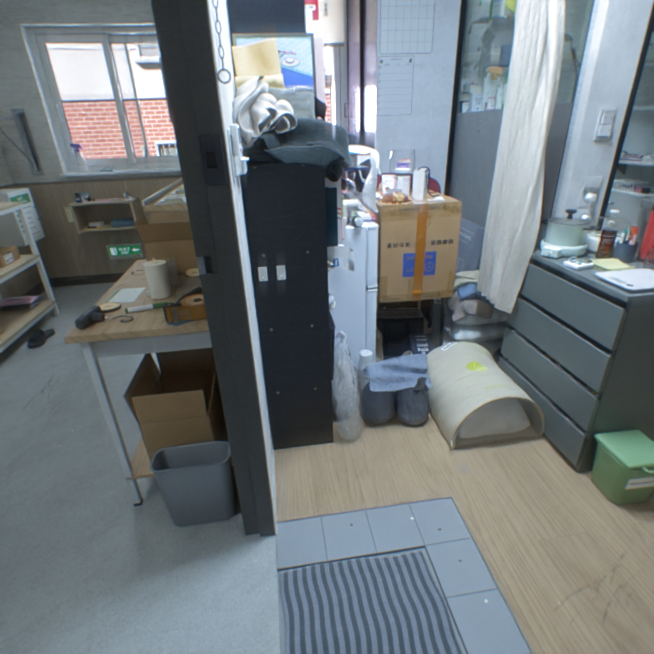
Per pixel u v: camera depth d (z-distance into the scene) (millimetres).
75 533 1460
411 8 2518
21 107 3265
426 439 1835
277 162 1283
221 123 867
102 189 3598
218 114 859
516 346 1944
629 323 1346
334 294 1984
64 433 1957
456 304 2277
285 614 1193
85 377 2407
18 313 2990
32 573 1331
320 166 1276
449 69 2693
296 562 1334
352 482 1627
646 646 1090
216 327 1078
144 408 1418
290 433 1781
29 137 3351
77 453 1830
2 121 3286
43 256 3765
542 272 1706
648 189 2724
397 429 1902
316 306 1540
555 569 1285
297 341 1592
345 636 1138
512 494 1549
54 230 3684
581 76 1690
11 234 3167
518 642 1108
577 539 1374
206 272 1024
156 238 1635
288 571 1309
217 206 937
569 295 1561
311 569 1312
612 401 1489
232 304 1044
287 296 1506
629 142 3008
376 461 1725
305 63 1521
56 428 1992
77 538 1441
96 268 3878
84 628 1176
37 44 3187
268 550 1376
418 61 2648
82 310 3342
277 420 1741
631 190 2848
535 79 1573
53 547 1413
